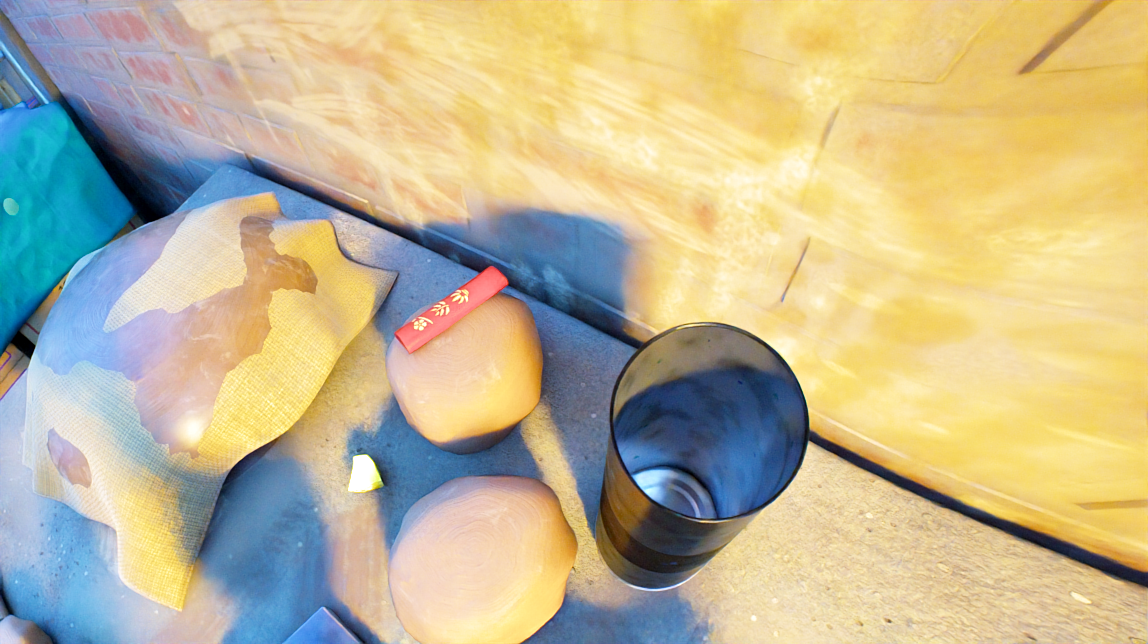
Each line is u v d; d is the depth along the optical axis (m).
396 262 0.620
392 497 0.473
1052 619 0.273
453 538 0.354
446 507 0.369
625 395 0.284
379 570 0.439
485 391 0.415
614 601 0.362
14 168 1.116
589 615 0.363
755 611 0.315
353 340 0.580
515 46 0.344
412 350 0.443
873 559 0.304
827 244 0.270
